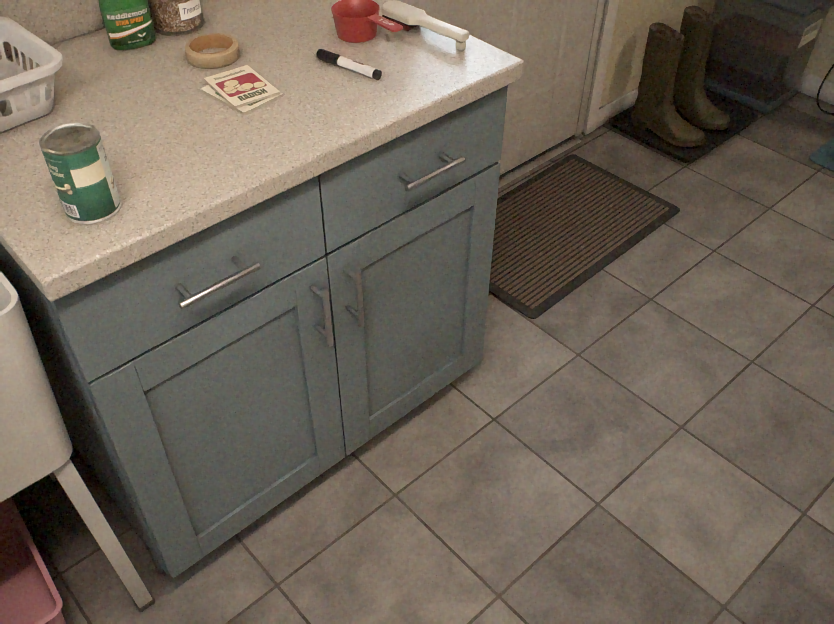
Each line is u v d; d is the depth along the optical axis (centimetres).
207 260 118.7
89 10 146.4
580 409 201.6
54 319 108.2
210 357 131.5
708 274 239.2
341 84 135.4
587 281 236.6
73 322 108.0
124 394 121.6
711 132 296.5
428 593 166.1
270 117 127.5
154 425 129.8
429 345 178.8
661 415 200.4
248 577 168.4
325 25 151.8
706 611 163.7
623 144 290.6
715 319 225.4
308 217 128.7
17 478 119.4
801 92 318.7
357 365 161.5
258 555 172.0
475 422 198.4
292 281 134.3
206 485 149.4
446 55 143.3
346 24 143.7
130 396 122.7
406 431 196.3
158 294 115.7
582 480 186.4
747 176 276.4
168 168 117.0
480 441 194.2
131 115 127.6
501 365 212.2
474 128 146.4
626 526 177.7
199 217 110.5
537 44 247.5
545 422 198.6
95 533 140.6
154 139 122.6
